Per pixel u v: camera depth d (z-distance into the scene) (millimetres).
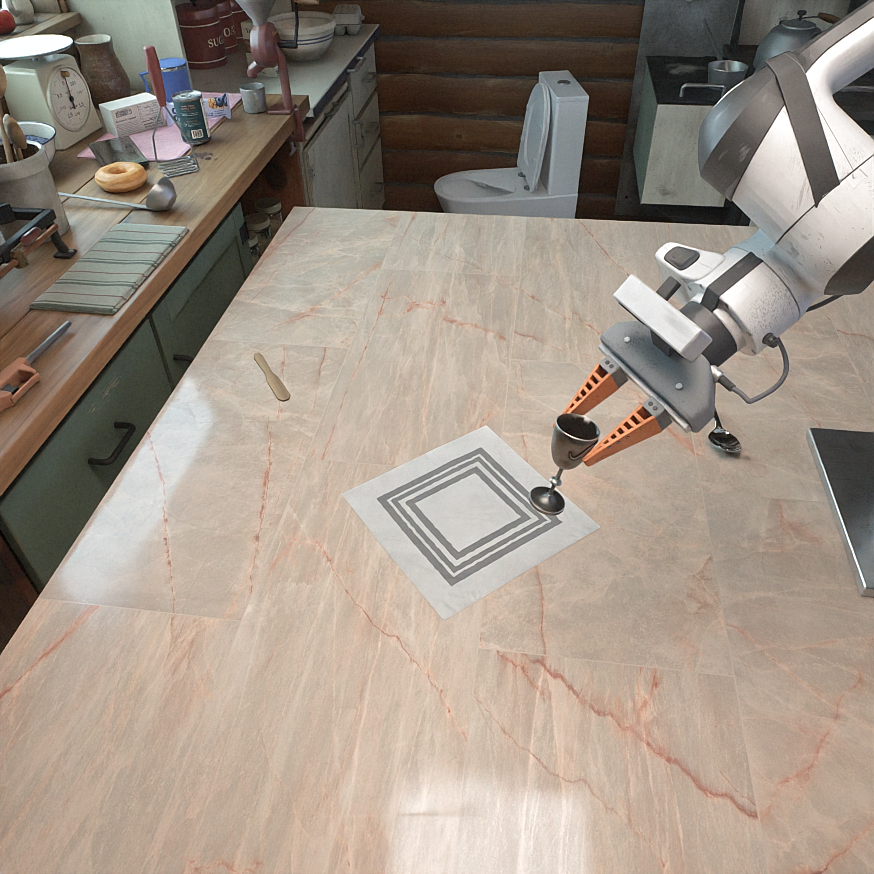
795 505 1006
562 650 846
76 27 1998
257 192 2198
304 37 2309
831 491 1001
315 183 2234
